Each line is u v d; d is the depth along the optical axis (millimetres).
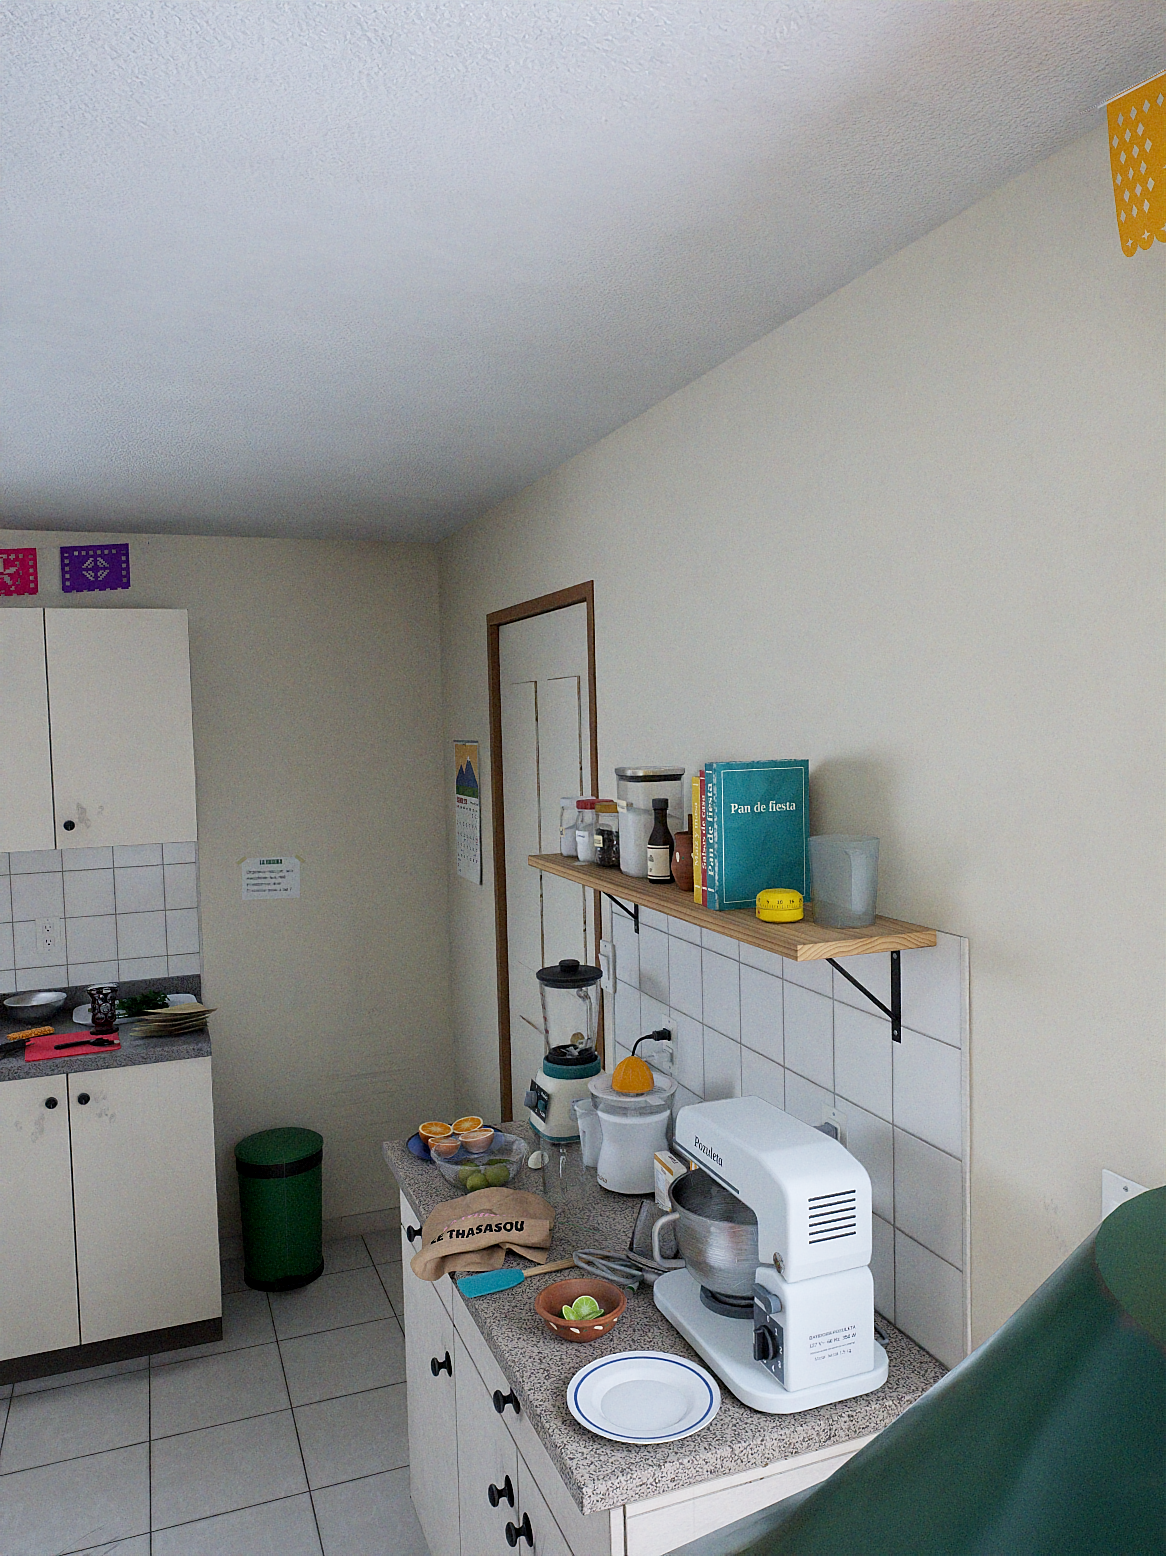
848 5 1008
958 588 1470
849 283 1663
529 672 3175
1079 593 1282
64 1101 3102
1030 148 1275
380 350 1914
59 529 3549
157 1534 2547
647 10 1008
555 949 3049
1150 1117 1221
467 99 1146
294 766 3866
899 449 1571
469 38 1043
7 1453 2846
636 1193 2117
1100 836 1268
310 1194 3666
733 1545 132
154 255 1506
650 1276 1788
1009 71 1120
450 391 2163
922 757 1553
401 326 1800
